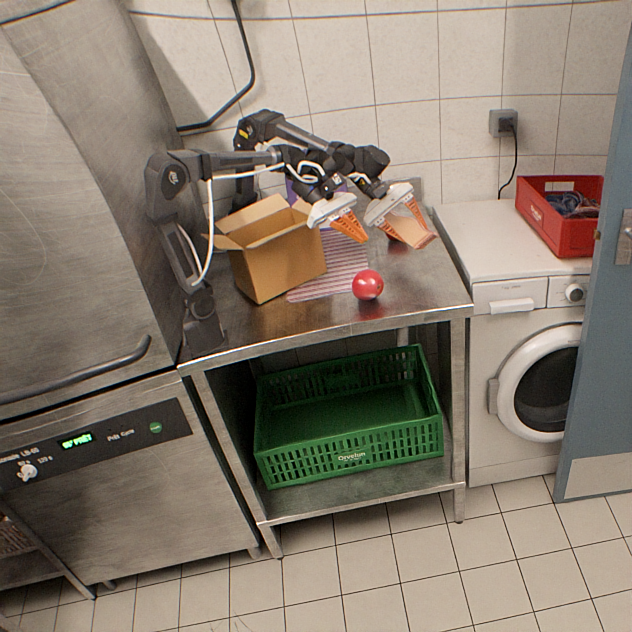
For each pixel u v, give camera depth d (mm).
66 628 1687
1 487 1200
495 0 1147
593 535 1884
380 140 1376
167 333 1065
